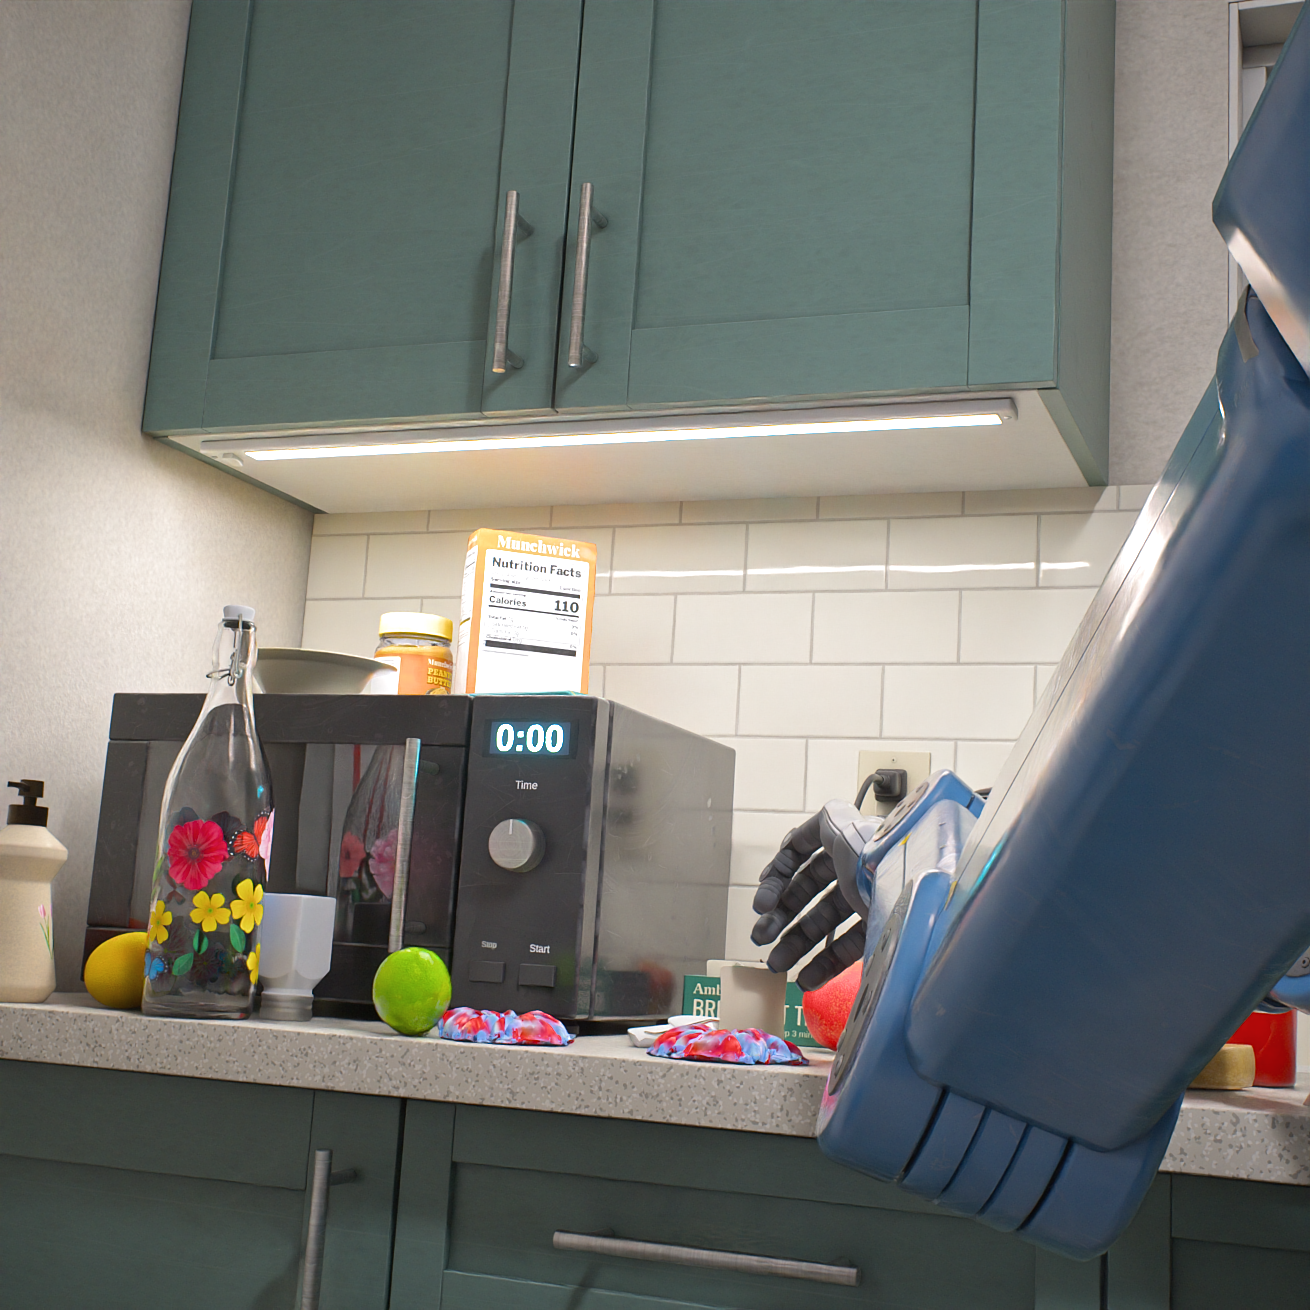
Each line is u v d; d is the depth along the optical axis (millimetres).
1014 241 1488
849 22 1591
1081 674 490
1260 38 1856
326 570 2049
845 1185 1142
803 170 1579
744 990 1329
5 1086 1384
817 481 1797
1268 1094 1211
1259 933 489
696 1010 1515
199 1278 1301
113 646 1736
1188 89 1806
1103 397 1727
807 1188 1150
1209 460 417
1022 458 1674
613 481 1845
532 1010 1406
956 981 556
